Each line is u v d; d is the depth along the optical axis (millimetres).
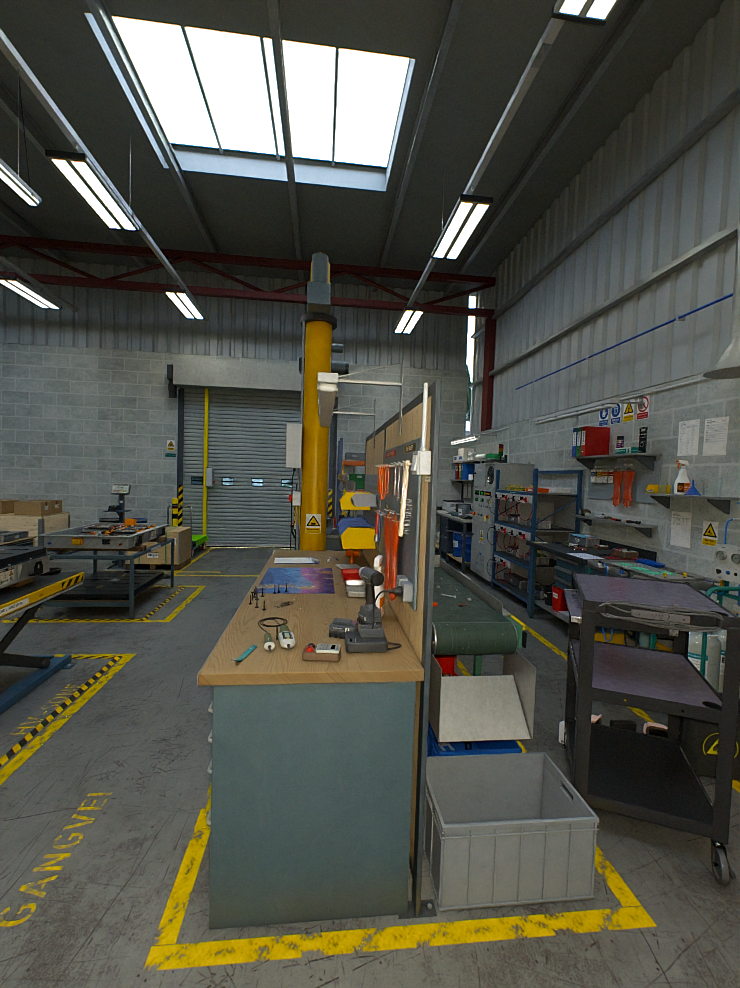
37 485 8702
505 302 8023
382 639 1703
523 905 1632
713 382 3519
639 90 4513
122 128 5245
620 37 3807
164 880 1684
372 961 1427
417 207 6590
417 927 1539
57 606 4508
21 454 8644
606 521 4476
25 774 2236
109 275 8776
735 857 1875
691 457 3709
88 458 8783
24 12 3937
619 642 3951
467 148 5382
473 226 4924
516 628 2200
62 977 1354
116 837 1873
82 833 1888
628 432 4482
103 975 1363
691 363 3912
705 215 3821
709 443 3538
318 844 1536
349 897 1557
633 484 4367
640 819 1870
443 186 6097
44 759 2355
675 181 4112
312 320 3998
